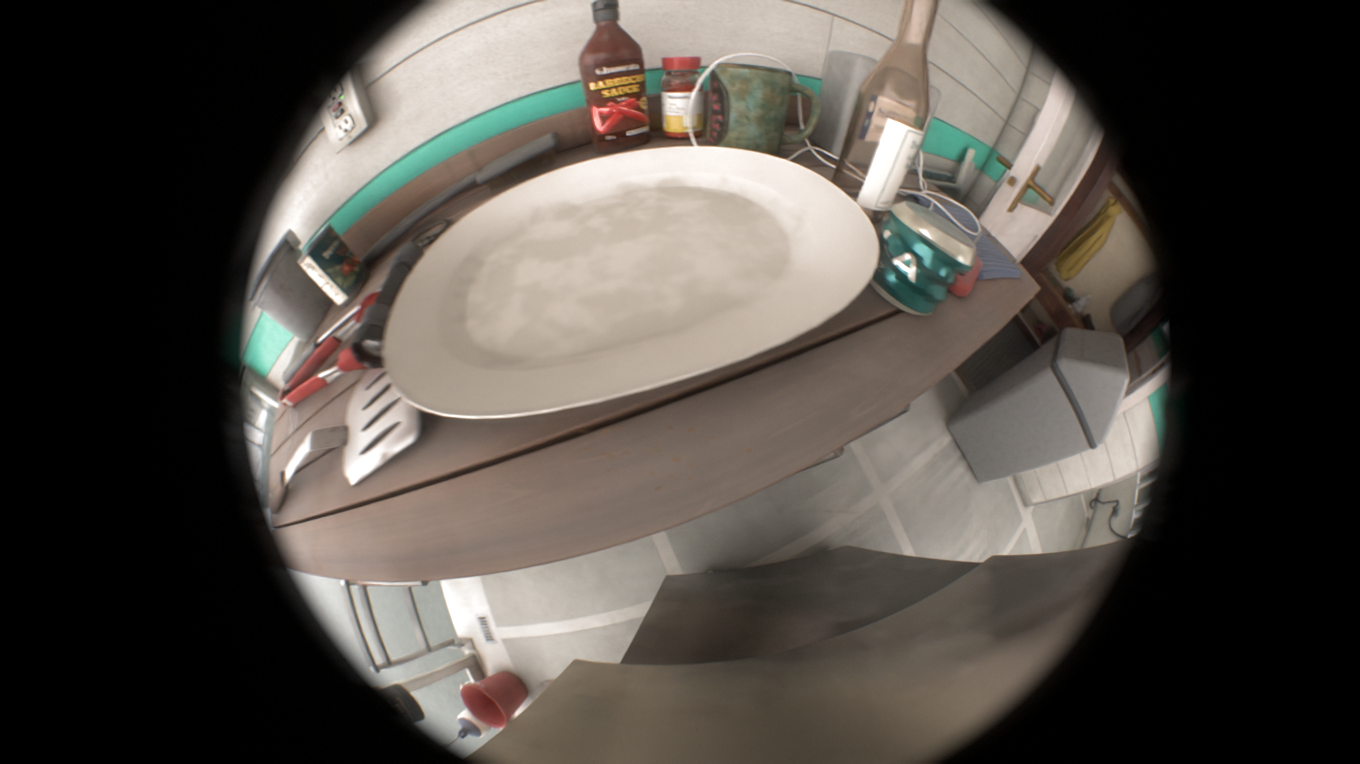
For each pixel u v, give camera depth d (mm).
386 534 78
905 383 134
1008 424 676
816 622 283
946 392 1088
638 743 78
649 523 102
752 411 126
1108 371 261
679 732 94
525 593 674
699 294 153
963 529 768
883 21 195
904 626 183
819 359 140
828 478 920
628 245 175
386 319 118
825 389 132
